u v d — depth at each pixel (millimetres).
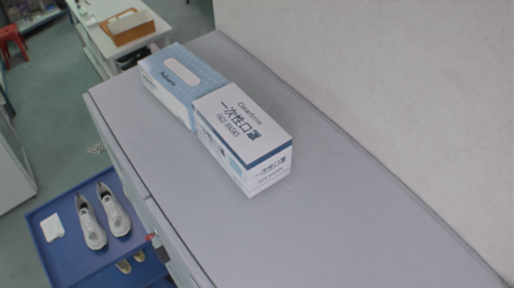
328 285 616
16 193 2719
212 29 4282
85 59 4081
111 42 2849
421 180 692
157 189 753
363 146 804
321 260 646
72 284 1544
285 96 904
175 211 720
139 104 909
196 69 864
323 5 689
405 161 709
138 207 1075
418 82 589
